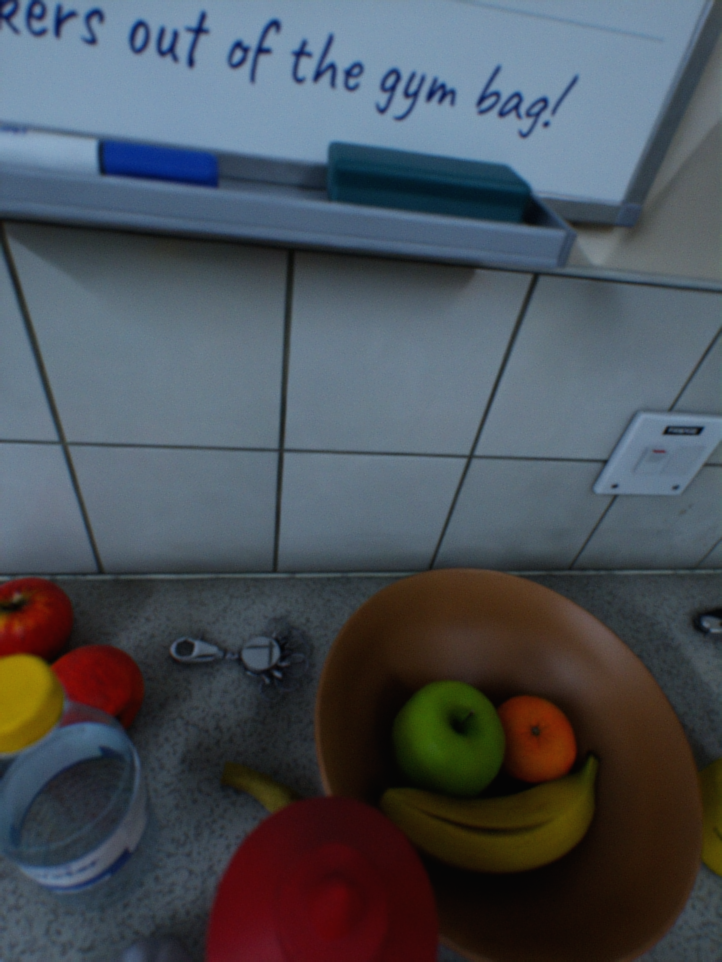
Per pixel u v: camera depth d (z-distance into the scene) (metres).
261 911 0.178
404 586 0.425
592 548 0.550
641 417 0.424
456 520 0.495
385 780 0.377
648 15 0.256
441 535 0.510
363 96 0.265
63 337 0.333
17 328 0.326
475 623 0.456
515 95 0.272
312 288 0.331
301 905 0.171
